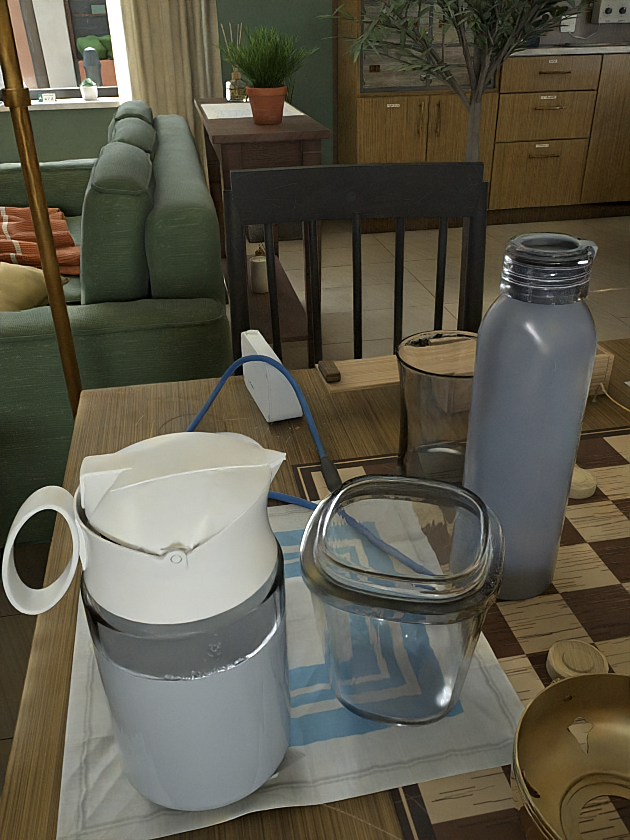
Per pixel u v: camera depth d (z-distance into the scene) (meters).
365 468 0.610
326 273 3.455
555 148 3.969
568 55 3.747
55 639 0.448
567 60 3.758
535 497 0.429
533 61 3.728
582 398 0.407
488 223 4.165
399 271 1.129
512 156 3.945
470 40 3.656
